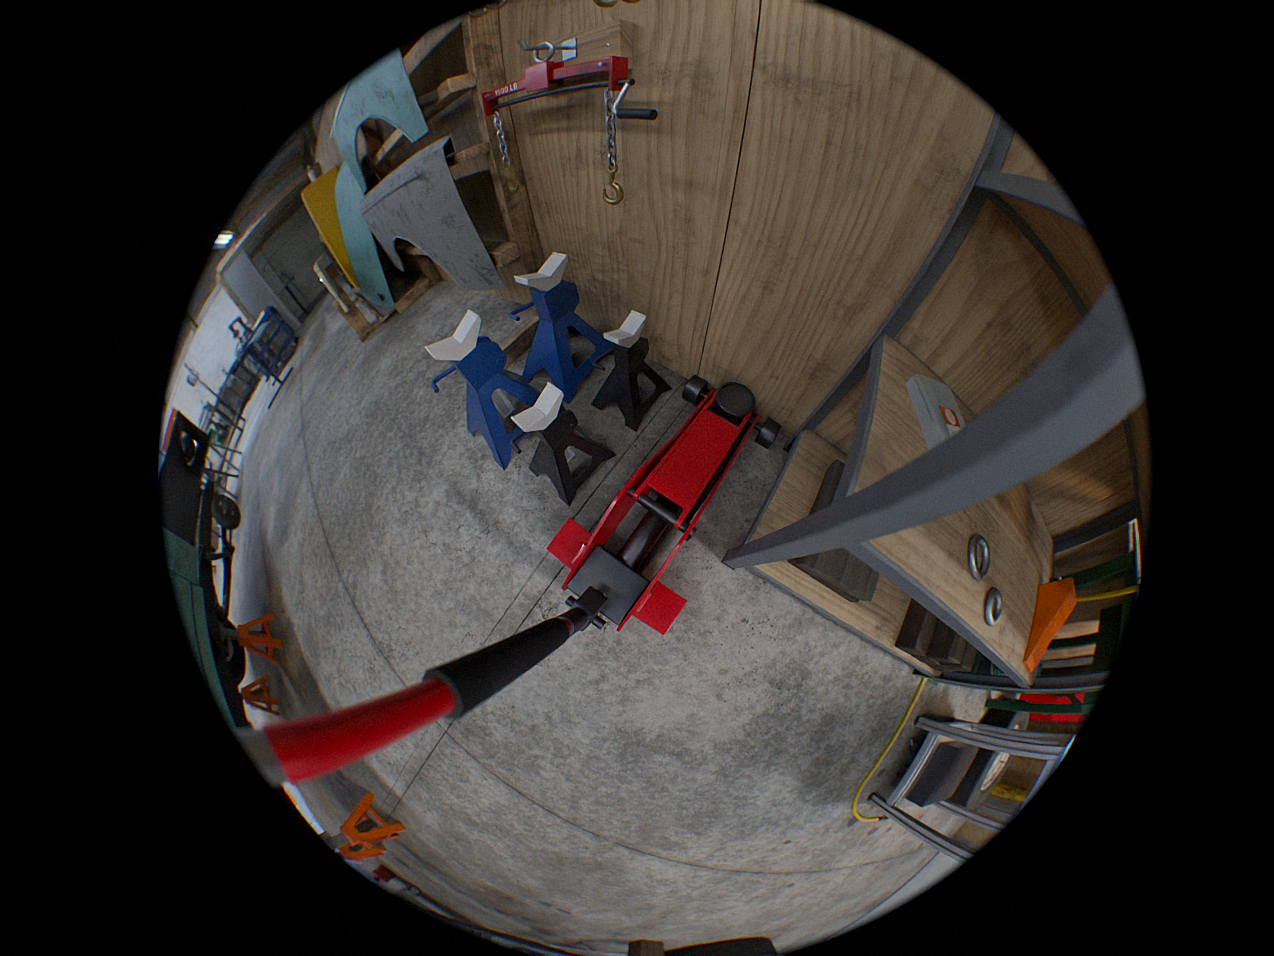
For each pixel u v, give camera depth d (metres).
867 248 0.305
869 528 0.224
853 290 0.393
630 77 0.163
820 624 0.680
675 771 0.516
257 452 0.853
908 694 0.547
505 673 0.208
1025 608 0.188
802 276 0.441
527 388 0.786
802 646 0.658
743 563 0.623
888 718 0.522
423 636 0.625
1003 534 0.253
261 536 0.606
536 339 0.829
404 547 0.727
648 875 0.279
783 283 0.482
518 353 0.995
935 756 0.293
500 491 0.813
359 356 1.111
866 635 0.556
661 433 0.891
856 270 0.355
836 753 0.498
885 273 0.318
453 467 0.839
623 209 0.507
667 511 0.624
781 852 0.301
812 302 0.476
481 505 0.795
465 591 0.696
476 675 0.171
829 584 0.583
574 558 0.614
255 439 0.913
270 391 1.177
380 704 0.078
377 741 0.054
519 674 0.236
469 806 0.367
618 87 0.157
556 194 0.523
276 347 1.208
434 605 0.669
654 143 0.315
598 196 0.493
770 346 0.647
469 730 0.521
